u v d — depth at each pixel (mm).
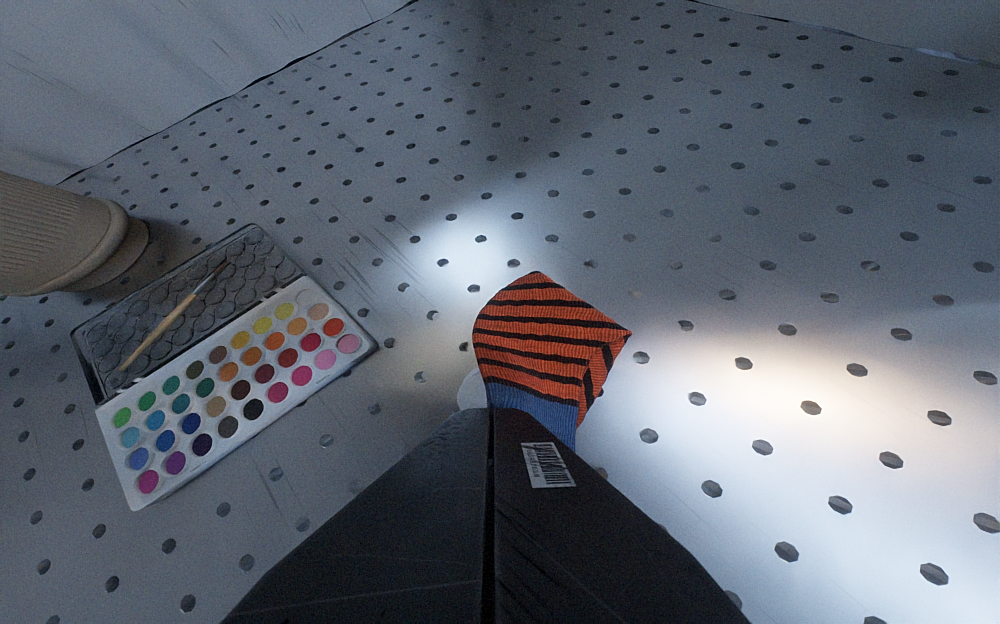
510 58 277
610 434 142
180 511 157
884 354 139
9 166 276
